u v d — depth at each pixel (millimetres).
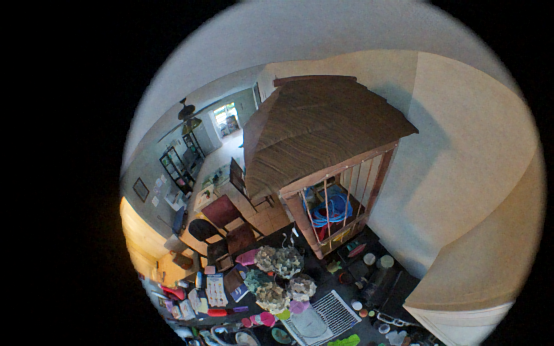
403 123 286
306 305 537
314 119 188
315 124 185
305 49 261
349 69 389
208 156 4265
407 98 296
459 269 182
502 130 84
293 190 232
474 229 237
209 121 3565
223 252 960
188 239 1541
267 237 848
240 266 648
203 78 152
